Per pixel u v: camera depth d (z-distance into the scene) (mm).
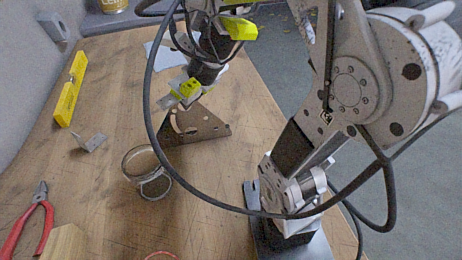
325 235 437
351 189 175
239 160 565
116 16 1233
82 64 880
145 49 984
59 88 822
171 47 413
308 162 257
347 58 135
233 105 708
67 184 541
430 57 110
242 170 545
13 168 582
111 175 554
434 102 116
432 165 1549
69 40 1030
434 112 118
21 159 601
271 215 310
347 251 414
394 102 129
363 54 127
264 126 640
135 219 477
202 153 586
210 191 512
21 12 802
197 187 521
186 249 433
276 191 322
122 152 601
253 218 456
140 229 462
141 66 889
